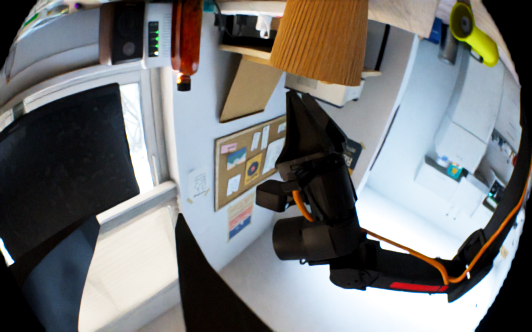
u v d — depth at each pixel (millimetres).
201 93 830
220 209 1325
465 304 1294
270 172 1669
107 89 358
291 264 1985
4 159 183
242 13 455
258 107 1130
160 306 1300
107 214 745
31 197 276
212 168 1109
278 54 185
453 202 2070
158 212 988
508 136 1093
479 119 1387
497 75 987
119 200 497
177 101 758
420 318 1388
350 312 1563
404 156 2701
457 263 225
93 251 74
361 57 172
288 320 1497
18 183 235
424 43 1951
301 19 157
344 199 224
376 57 1078
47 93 420
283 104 1374
